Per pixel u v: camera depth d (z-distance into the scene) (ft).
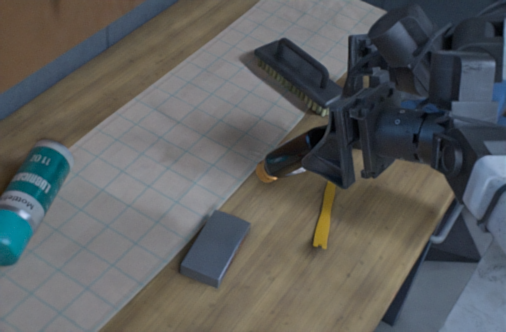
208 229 3.490
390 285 3.461
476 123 2.285
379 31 3.010
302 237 3.611
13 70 3.811
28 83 4.039
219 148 3.998
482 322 3.462
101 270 3.320
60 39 4.035
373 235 3.677
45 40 3.927
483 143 2.159
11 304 3.138
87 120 4.039
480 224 2.101
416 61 2.998
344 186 2.670
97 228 3.493
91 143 3.908
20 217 3.232
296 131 4.181
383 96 2.617
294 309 3.297
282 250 3.536
